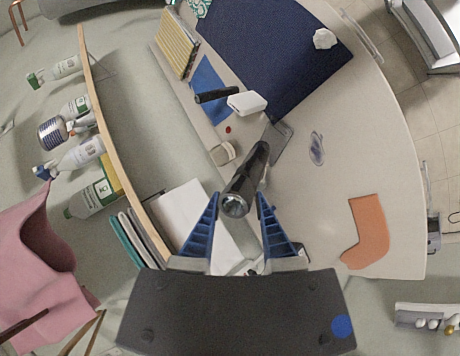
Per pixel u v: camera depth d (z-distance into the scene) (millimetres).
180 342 51
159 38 613
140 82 635
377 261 338
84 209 460
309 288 71
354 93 254
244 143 597
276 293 71
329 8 190
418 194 210
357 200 336
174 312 64
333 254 476
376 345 395
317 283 71
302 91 342
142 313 61
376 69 196
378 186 289
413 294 473
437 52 229
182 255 111
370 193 311
